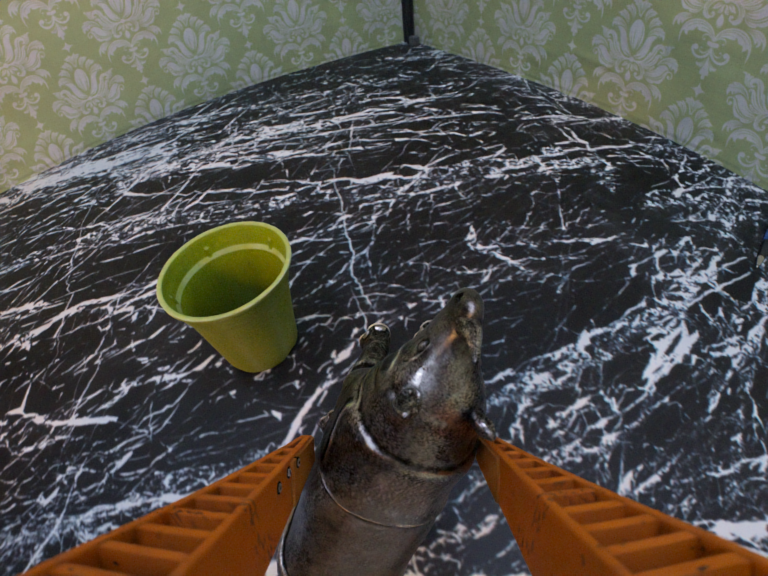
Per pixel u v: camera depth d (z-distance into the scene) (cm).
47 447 25.7
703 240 35.7
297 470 11.7
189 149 58.6
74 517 22.0
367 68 76.9
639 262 34.4
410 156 50.2
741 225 36.8
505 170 46.4
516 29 63.6
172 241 42.3
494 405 26.5
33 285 39.6
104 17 54.6
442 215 41.2
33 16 48.4
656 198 40.9
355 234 40.2
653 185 42.6
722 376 25.6
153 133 65.8
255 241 29.6
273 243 28.8
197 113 69.6
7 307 37.4
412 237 39.2
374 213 42.4
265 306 24.7
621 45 49.4
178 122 67.7
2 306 37.6
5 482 23.6
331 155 52.1
